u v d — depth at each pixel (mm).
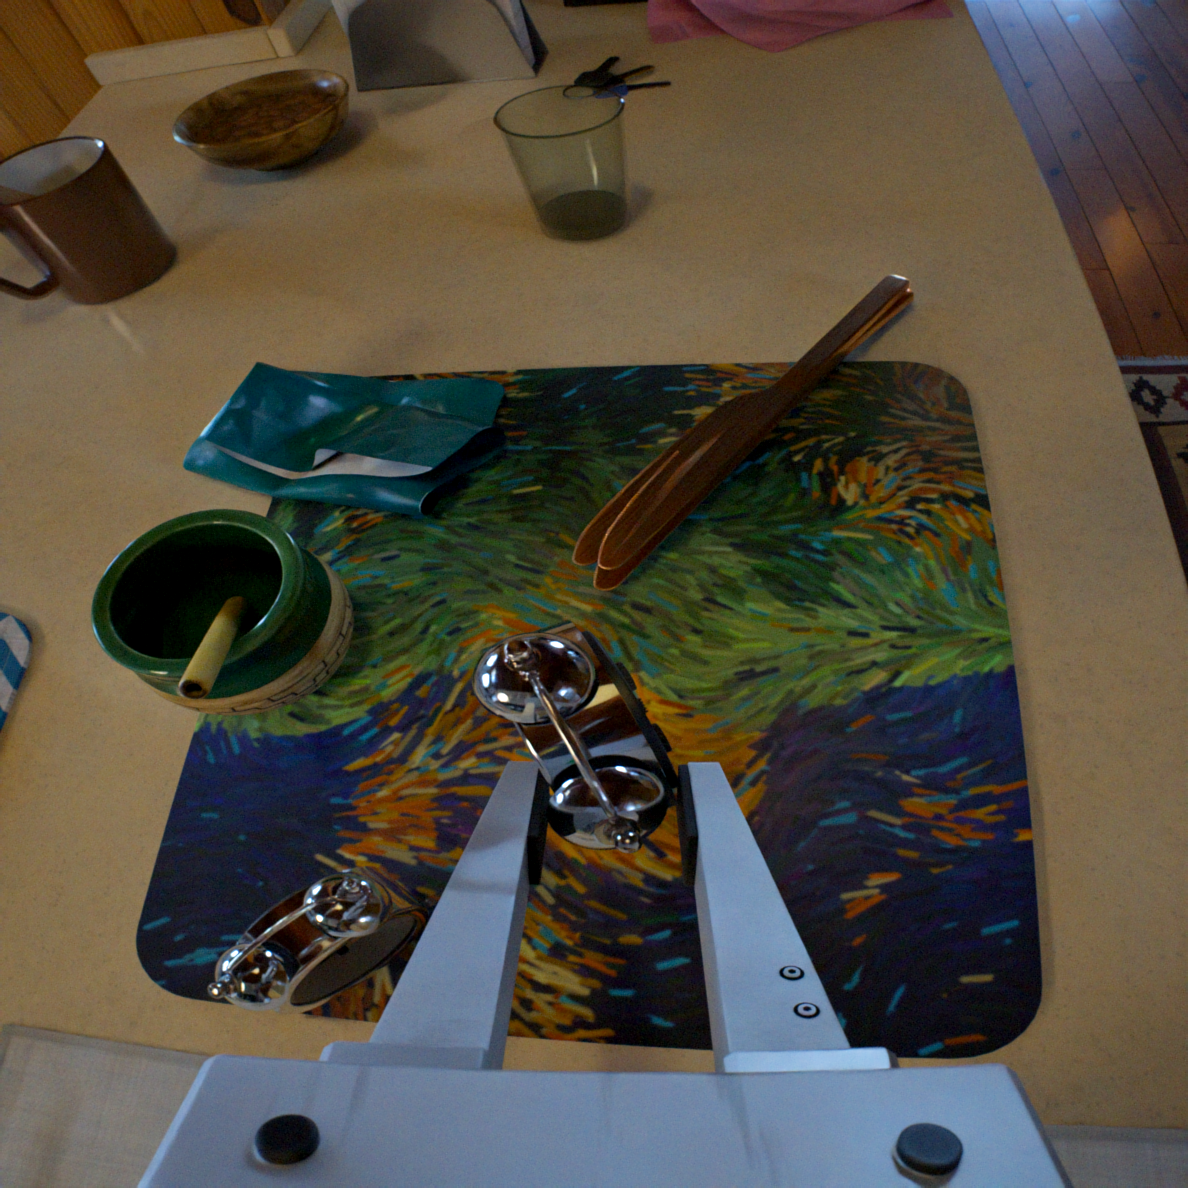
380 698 365
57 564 432
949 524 373
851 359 435
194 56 724
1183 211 1731
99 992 313
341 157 607
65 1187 274
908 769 320
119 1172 275
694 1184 81
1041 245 465
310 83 611
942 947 284
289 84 616
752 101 580
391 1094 92
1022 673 336
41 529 447
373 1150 85
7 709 387
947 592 356
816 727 333
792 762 327
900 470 392
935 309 447
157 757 366
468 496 415
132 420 482
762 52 619
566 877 315
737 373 435
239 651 311
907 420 406
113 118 708
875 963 284
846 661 346
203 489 445
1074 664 334
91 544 436
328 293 518
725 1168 83
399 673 370
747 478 400
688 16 665
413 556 401
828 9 644
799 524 383
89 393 501
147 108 708
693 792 195
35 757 373
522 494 412
